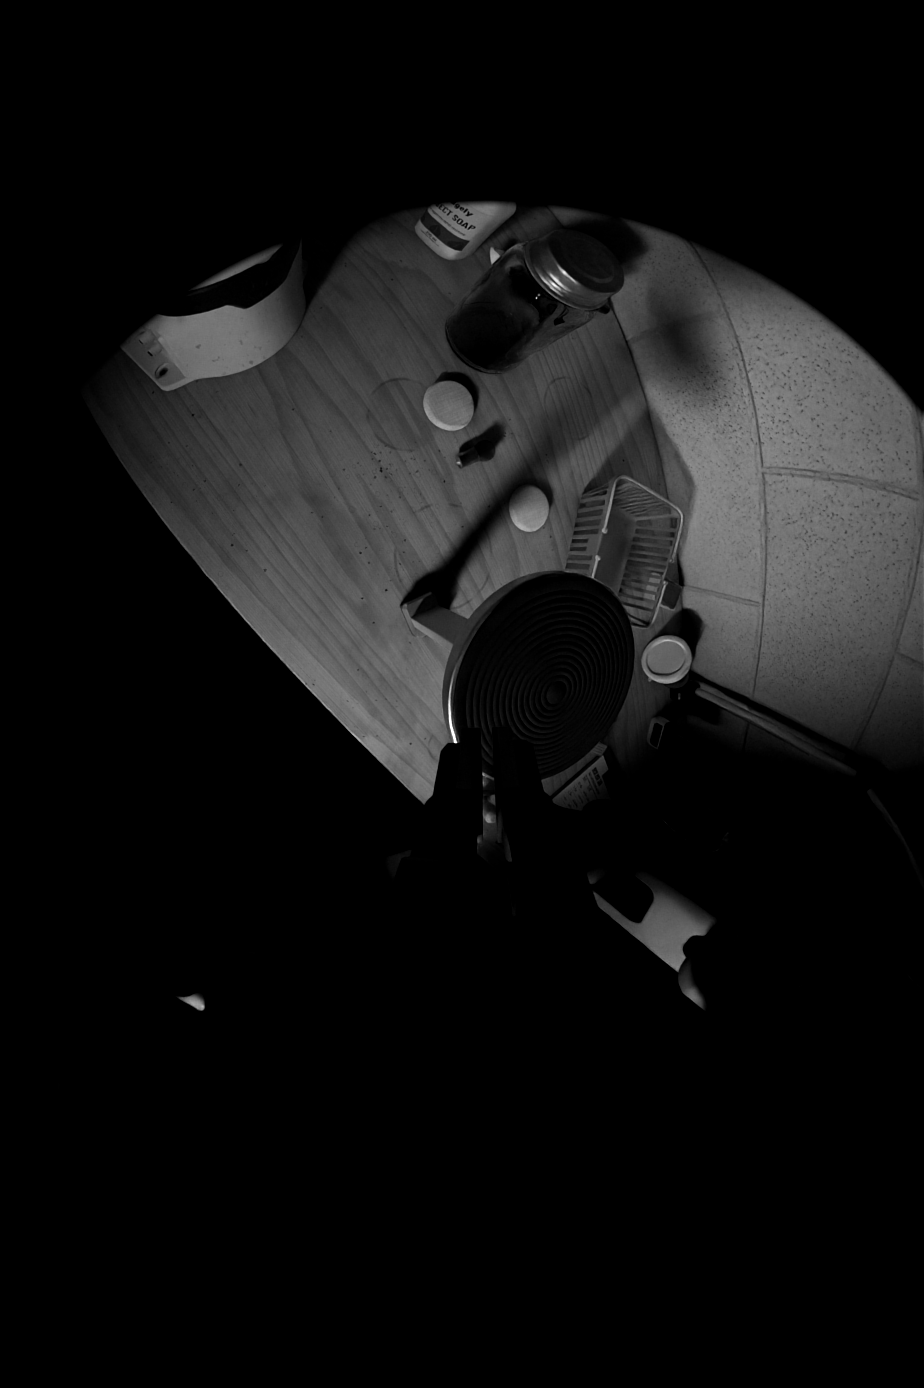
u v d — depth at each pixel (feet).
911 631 0.743
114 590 2.164
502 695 0.513
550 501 1.182
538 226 0.402
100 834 3.085
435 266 0.498
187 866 3.984
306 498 0.844
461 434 0.922
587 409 1.013
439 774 0.328
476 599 1.279
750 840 2.518
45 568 1.569
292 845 4.689
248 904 0.185
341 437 0.786
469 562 1.188
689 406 0.947
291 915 0.182
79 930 2.775
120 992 4.272
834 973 2.220
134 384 0.359
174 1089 6.070
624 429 1.112
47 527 1.378
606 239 0.410
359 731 1.346
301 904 0.188
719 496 1.172
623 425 1.100
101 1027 4.343
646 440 1.174
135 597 2.322
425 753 1.554
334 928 0.216
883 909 1.420
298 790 4.300
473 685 0.481
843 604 0.977
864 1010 1.858
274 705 3.610
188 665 2.925
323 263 0.364
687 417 0.996
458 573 1.193
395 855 0.246
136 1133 4.607
